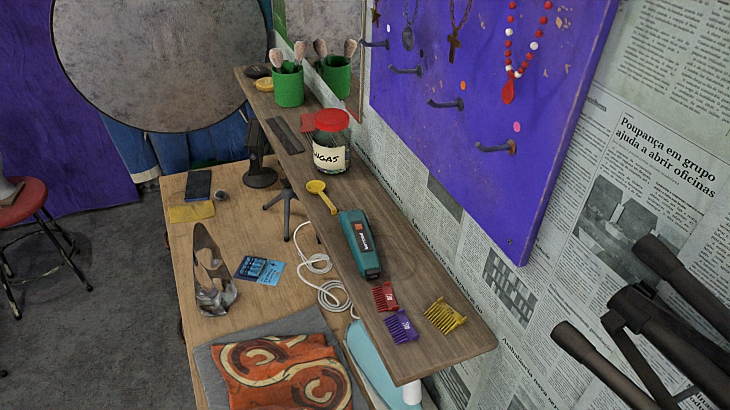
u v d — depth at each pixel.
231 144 1.852
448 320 0.712
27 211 1.836
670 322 0.339
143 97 1.473
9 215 1.803
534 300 0.592
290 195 1.337
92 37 1.319
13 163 2.262
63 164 2.369
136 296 2.171
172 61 1.444
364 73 0.926
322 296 1.183
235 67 1.399
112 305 2.126
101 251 2.382
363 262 0.767
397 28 0.726
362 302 0.738
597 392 0.522
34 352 1.928
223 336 1.079
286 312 1.148
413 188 0.839
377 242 0.843
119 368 1.888
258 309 1.152
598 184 0.454
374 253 0.782
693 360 0.337
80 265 2.304
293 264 1.272
